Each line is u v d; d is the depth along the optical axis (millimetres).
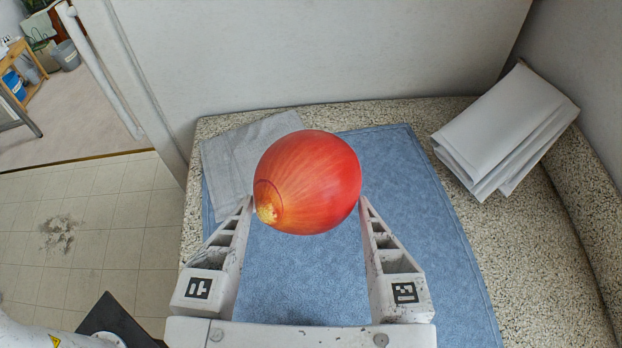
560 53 353
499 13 380
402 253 142
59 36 2396
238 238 155
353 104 513
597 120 303
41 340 264
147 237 1345
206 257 149
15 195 1521
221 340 98
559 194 380
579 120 339
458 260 339
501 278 321
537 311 288
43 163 1676
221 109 516
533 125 342
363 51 442
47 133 1861
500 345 270
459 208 386
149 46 389
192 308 115
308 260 353
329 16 388
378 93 519
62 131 1854
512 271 325
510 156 355
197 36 391
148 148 1684
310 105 516
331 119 494
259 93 496
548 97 350
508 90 383
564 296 292
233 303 140
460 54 451
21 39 1902
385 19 395
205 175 430
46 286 1169
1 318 224
